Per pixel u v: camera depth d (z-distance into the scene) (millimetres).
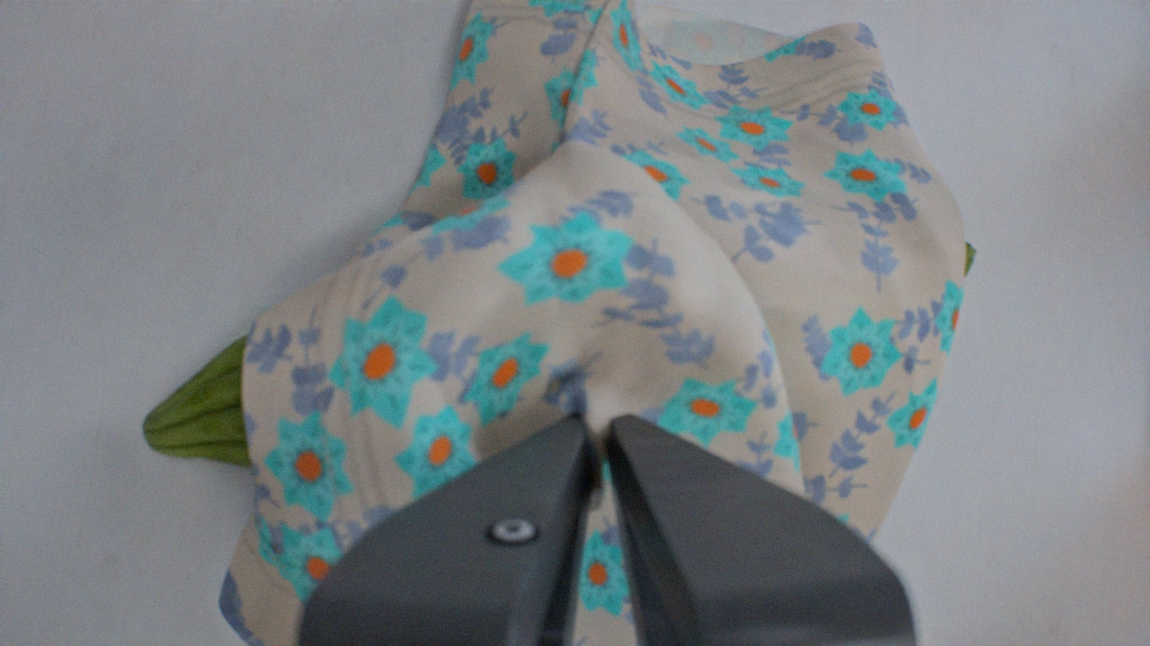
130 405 181
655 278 130
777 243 155
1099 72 231
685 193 158
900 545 193
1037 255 214
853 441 167
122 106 195
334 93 201
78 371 181
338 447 132
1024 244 214
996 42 228
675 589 82
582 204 134
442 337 129
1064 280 213
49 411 178
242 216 193
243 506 179
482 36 184
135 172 192
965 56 225
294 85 201
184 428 163
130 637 170
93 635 169
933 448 199
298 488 136
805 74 202
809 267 155
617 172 140
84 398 180
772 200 166
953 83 222
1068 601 195
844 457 169
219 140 196
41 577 170
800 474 155
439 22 208
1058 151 222
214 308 188
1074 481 202
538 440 122
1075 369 208
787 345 156
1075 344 210
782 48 210
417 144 201
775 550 80
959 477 198
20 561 170
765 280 152
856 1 224
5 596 168
